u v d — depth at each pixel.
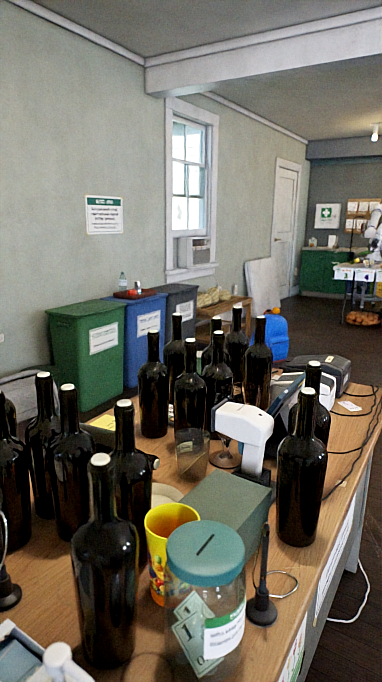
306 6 2.673
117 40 3.208
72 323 2.843
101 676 0.543
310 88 4.341
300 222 7.575
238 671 0.550
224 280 5.423
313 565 0.720
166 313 3.752
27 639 0.523
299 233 7.617
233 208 5.342
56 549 0.750
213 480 0.784
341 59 2.850
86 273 3.389
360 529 1.592
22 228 2.840
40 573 0.699
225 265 5.386
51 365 2.963
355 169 7.220
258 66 3.131
